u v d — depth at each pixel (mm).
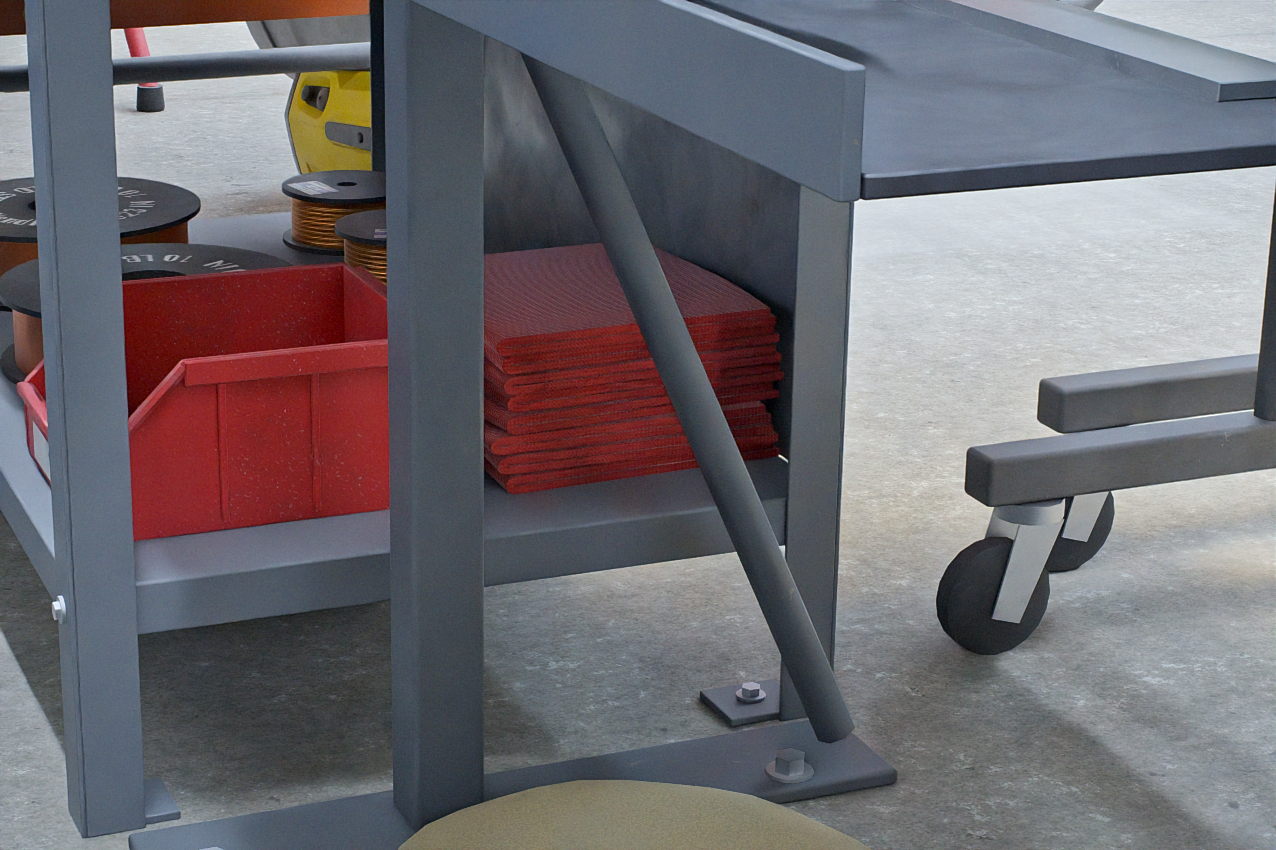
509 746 1526
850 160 572
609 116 1787
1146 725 1569
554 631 1691
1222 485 1985
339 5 2220
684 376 1388
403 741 1395
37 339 1692
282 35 2814
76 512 1351
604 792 1336
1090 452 1639
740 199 1610
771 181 1568
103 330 1328
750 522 1430
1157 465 1663
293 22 2782
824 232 1478
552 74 1308
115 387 1340
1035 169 592
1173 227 2766
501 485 1529
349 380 1460
